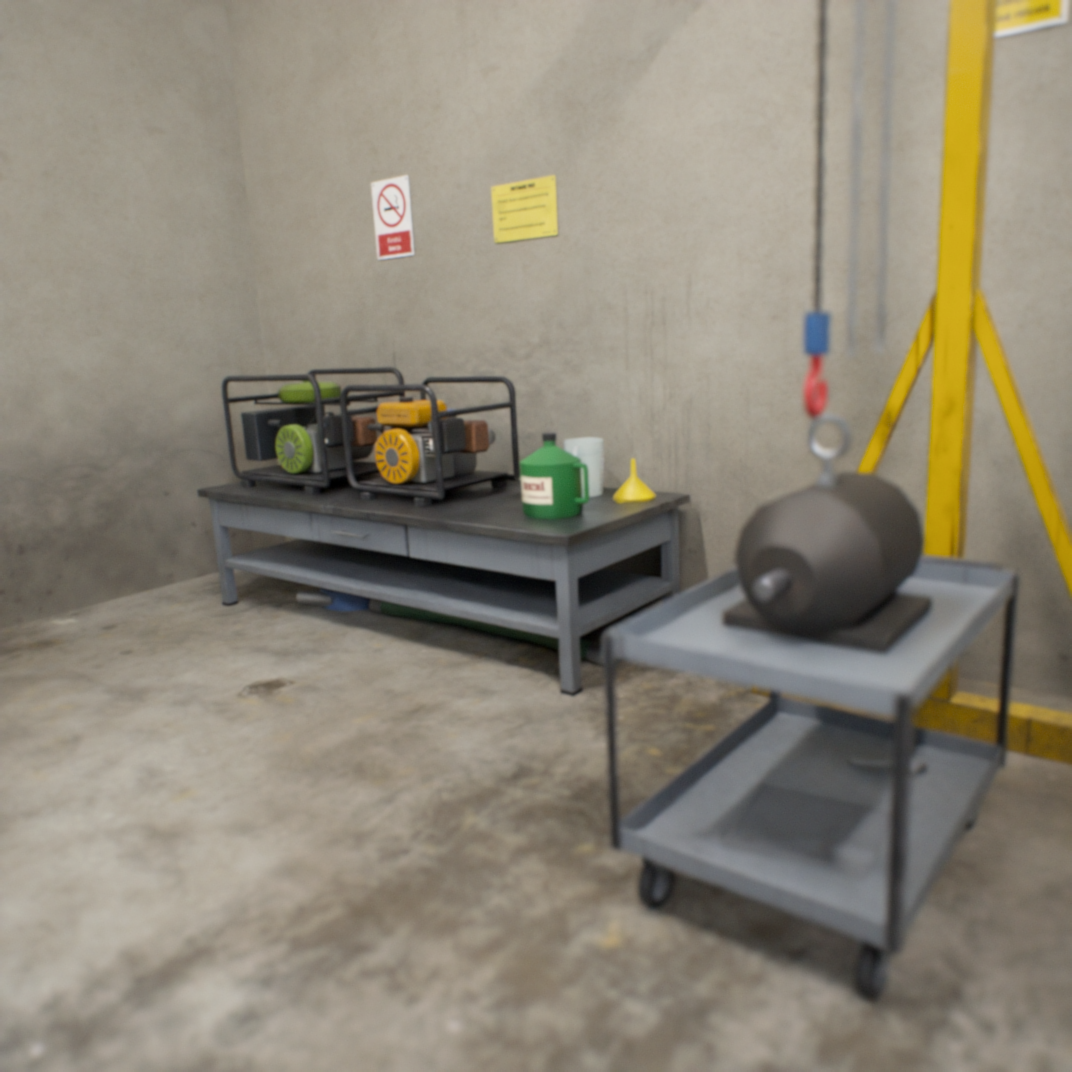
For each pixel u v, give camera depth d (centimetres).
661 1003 143.1
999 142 230.5
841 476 168.7
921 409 255.7
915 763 180.6
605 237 308.7
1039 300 232.1
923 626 160.6
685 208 288.1
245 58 406.7
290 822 202.9
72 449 374.5
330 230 394.7
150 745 246.5
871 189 252.0
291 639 329.2
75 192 365.4
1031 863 174.2
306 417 381.4
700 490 305.7
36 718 269.0
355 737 244.9
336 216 390.5
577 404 330.5
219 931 166.3
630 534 282.4
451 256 354.0
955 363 208.1
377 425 310.1
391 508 303.8
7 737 256.5
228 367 427.6
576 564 260.7
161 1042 140.3
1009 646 180.1
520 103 319.2
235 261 424.9
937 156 240.0
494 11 318.2
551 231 321.4
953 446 212.1
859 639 150.1
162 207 394.5
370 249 381.5
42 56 350.8
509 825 197.2
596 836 191.1
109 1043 140.7
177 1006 147.8
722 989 145.4
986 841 182.2
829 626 151.3
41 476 365.9
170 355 404.2
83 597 384.2
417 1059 134.5
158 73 387.3
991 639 256.5
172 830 202.1
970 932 155.8
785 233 269.7
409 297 372.9
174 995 150.4
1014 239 232.8
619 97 294.7
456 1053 135.1
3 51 340.1
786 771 187.0
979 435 247.6
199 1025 143.4
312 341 417.8
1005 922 157.7
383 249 375.8
